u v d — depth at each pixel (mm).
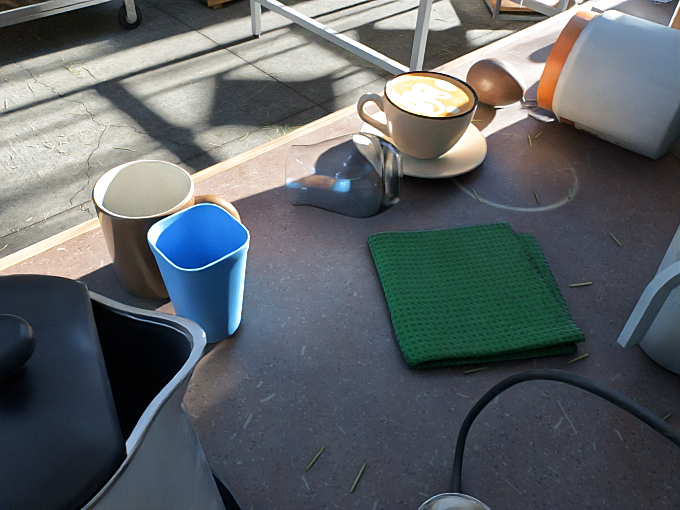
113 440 198
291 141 722
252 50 2876
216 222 478
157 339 253
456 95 675
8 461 187
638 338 473
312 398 467
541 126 779
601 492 425
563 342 501
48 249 569
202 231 484
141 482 212
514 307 532
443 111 648
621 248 615
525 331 510
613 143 732
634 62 661
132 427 359
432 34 3122
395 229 617
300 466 426
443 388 480
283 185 659
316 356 496
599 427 463
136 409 336
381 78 2746
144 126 2353
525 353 503
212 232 485
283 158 696
